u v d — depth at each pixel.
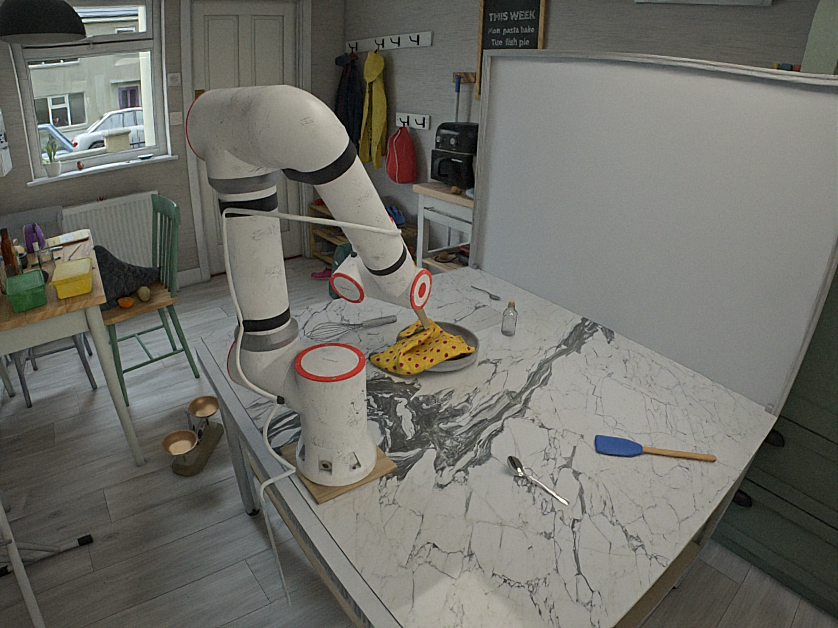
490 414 1.018
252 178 0.651
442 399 1.063
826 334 1.021
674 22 1.571
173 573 1.306
